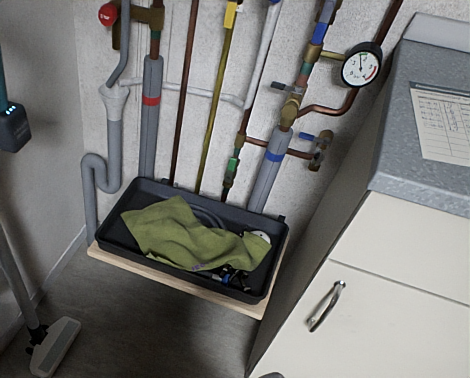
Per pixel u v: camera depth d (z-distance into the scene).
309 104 0.917
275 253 1.055
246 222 1.112
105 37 0.994
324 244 0.772
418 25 0.725
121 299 1.408
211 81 0.969
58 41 0.969
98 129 1.213
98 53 1.033
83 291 1.421
